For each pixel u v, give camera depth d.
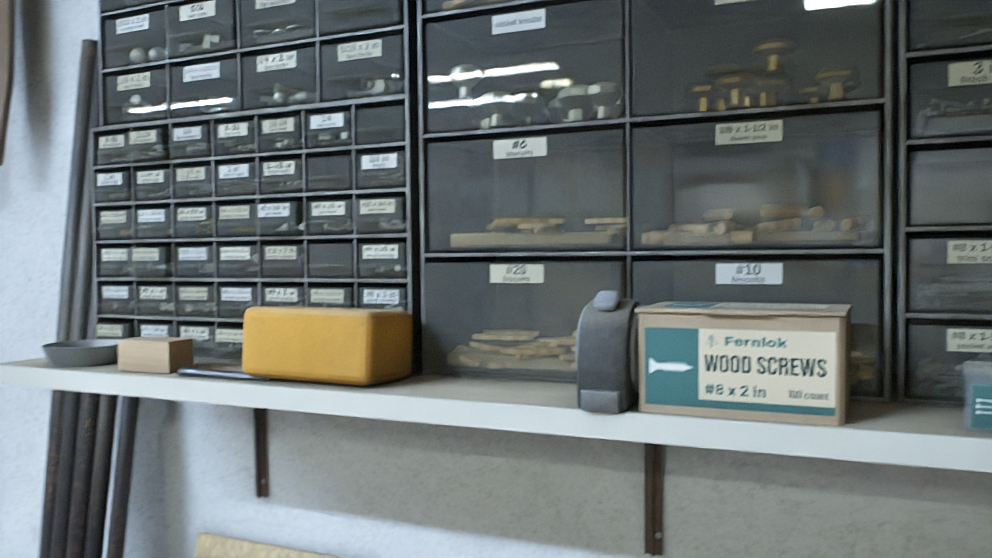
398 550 0.958
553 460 0.872
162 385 0.750
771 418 0.535
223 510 1.070
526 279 0.700
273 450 1.031
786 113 0.631
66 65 1.165
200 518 1.087
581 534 0.861
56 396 1.072
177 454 1.100
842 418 0.519
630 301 0.594
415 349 0.766
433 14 0.739
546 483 0.876
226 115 0.844
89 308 1.058
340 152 0.805
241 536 1.058
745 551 0.791
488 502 0.906
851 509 0.749
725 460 0.796
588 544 0.858
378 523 0.968
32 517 1.232
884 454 0.499
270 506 1.036
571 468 0.863
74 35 1.156
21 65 1.206
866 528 0.744
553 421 0.589
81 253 1.072
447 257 0.790
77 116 1.102
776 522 0.778
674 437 0.553
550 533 0.876
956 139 0.569
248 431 1.047
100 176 0.920
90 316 1.054
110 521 1.023
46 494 1.063
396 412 0.645
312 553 0.997
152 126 0.896
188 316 0.893
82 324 1.065
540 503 0.880
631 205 0.676
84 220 1.076
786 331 0.529
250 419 1.045
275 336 0.707
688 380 0.557
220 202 0.866
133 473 1.137
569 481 0.865
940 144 0.583
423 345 0.755
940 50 0.571
